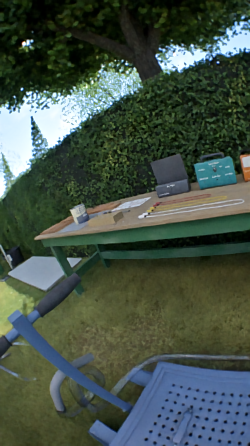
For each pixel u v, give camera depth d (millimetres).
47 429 344
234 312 814
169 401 388
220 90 871
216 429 218
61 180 2088
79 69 2217
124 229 851
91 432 321
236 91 822
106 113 1417
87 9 795
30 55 1402
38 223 2831
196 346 712
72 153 1799
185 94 1027
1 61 1077
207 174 891
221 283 1058
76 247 2523
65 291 325
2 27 618
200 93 955
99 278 1757
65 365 274
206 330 774
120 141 1456
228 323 749
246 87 766
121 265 1859
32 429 331
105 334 1029
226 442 159
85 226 1055
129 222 807
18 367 758
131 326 1055
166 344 813
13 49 1066
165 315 1041
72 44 1490
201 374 452
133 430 296
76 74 2415
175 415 323
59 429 358
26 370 749
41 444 256
